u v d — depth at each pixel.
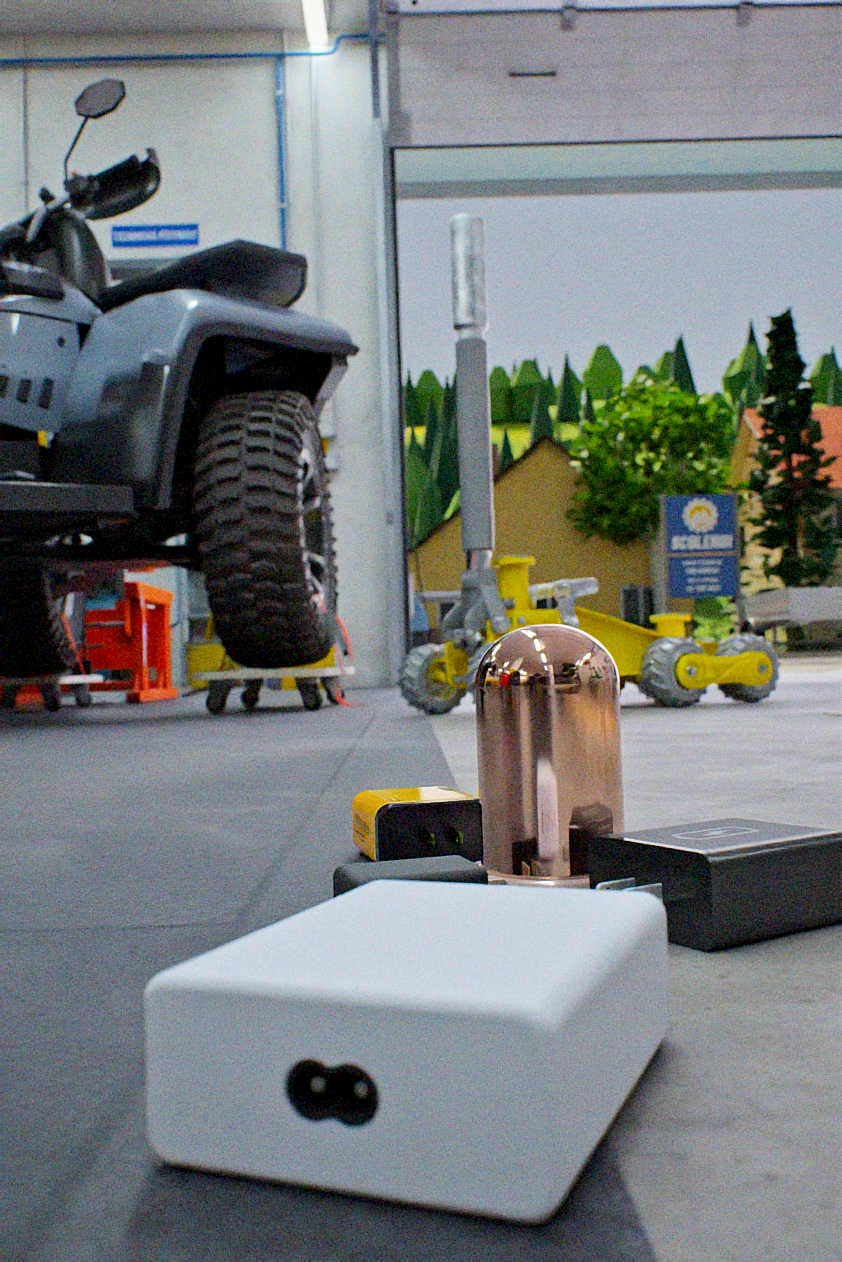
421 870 0.386
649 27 5.288
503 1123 0.188
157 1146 0.214
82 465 2.539
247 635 2.612
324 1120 0.201
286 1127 0.203
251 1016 0.206
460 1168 0.190
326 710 2.572
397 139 5.493
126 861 0.568
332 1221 0.191
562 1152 0.188
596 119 5.486
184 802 0.821
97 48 5.565
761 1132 0.221
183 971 0.216
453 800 0.523
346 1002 0.199
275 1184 0.205
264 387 3.190
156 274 2.731
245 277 2.800
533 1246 0.181
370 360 5.532
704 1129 0.223
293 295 2.961
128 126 5.554
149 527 3.038
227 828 0.677
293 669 2.520
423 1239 0.184
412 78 5.370
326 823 0.685
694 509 22.393
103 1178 0.210
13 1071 0.269
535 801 0.420
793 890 0.373
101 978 0.350
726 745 1.184
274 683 5.462
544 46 5.316
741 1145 0.215
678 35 5.309
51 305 2.656
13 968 0.365
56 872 0.543
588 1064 0.205
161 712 2.804
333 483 5.510
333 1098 0.209
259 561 2.525
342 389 5.525
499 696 0.428
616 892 0.276
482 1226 0.188
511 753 0.424
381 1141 0.196
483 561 2.059
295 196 5.554
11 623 3.115
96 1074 0.265
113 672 8.725
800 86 5.436
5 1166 0.217
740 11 5.243
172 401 2.448
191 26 5.524
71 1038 0.292
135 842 0.632
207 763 1.170
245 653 2.715
